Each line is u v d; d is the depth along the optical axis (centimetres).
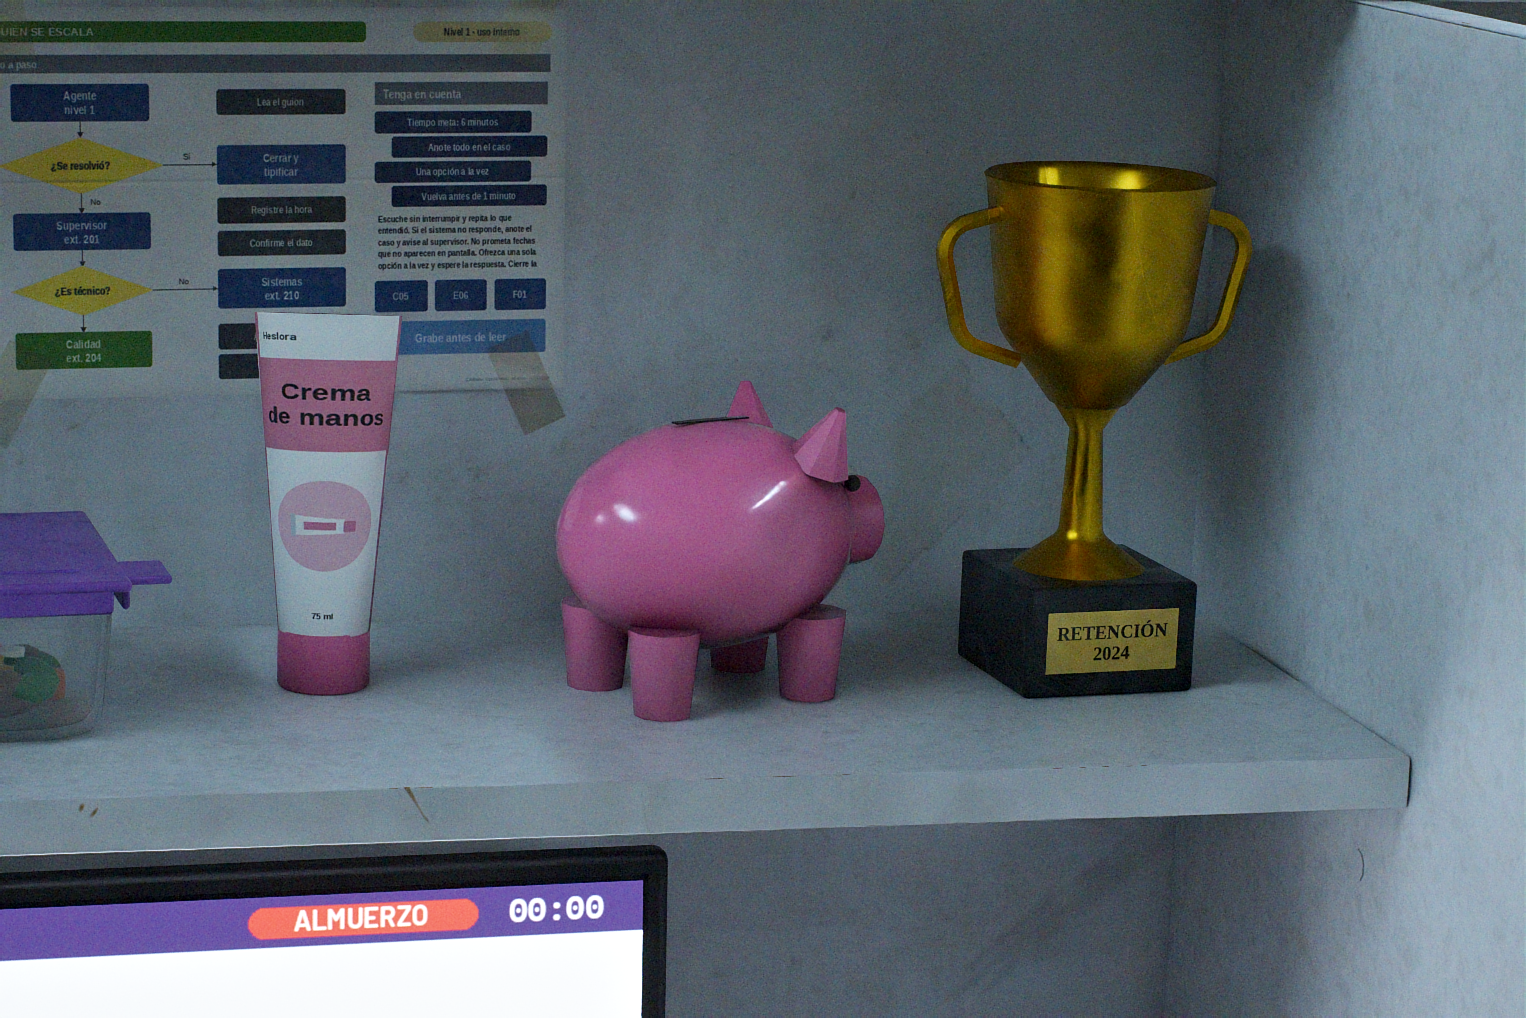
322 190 137.2
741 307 142.0
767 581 128.8
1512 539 120.3
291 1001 130.4
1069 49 142.9
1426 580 126.8
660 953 133.8
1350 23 132.5
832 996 148.7
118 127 135.0
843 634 141.9
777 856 146.9
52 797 117.3
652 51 139.2
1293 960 138.7
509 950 132.2
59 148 134.7
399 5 136.6
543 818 121.1
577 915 132.7
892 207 142.6
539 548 142.1
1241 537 143.3
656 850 133.5
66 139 134.7
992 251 133.9
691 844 146.0
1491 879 122.1
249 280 137.3
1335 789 127.5
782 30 140.1
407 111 137.4
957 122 142.5
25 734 124.2
